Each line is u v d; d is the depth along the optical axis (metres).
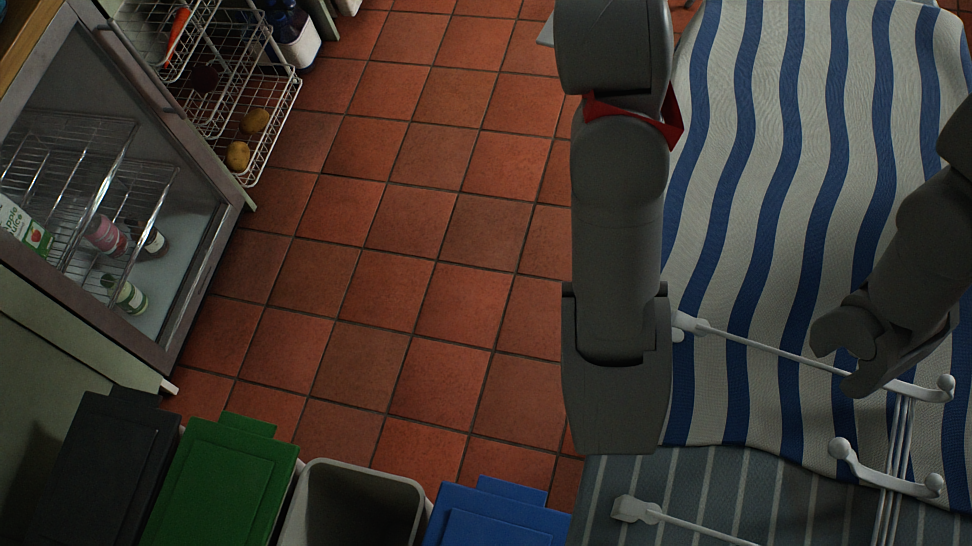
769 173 0.905
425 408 1.797
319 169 2.159
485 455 1.723
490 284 1.907
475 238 1.971
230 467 1.310
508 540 1.177
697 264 0.871
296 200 2.127
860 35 0.969
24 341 1.425
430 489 1.712
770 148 0.919
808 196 0.883
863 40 0.964
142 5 2.332
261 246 2.081
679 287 0.863
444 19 2.328
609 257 0.553
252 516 1.265
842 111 0.924
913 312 0.574
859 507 0.729
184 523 1.280
